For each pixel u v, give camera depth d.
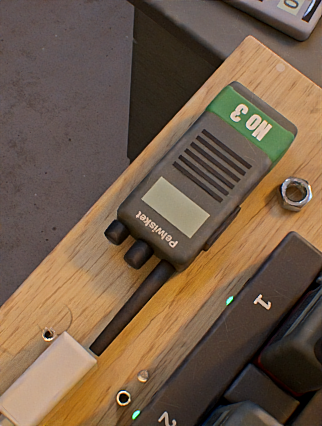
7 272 1.443
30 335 0.515
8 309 0.519
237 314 0.475
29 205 1.479
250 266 0.535
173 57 0.880
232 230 0.541
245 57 0.576
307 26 0.749
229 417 0.378
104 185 1.497
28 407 0.454
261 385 0.465
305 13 0.753
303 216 0.547
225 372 0.466
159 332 0.520
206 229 0.505
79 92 1.545
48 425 0.501
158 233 0.502
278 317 0.477
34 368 0.460
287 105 0.568
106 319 0.520
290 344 0.391
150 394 0.509
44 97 1.538
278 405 0.463
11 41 1.566
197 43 0.768
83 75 1.555
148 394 0.509
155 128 1.101
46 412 0.456
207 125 0.524
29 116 1.526
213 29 0.765
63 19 1.585
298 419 0.450
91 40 1.576
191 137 0.521
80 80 1.552
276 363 0.440
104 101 1.543
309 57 0.763
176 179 0.513
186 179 0.513
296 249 0.488
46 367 0.461
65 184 1.494
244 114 0.527
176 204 0.508
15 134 1.515
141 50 0.924
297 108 0.568
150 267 0.531
